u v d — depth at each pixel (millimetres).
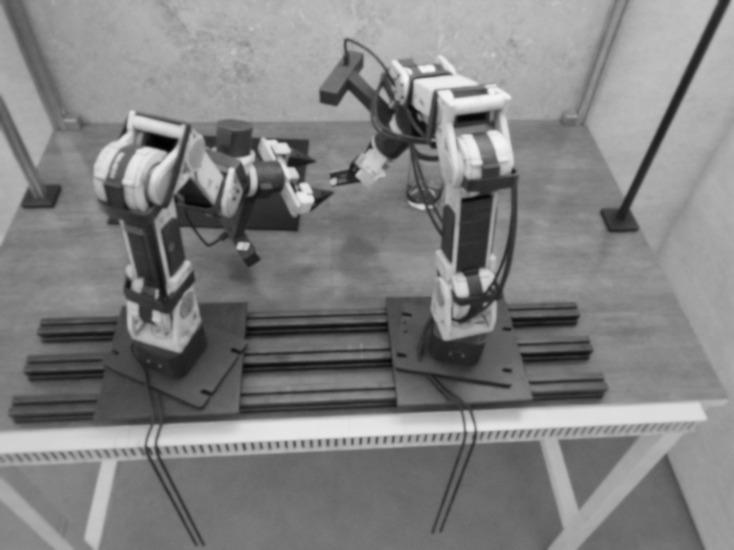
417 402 902
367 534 1704
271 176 989
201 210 881
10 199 1608
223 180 875
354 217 1213
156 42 1254
